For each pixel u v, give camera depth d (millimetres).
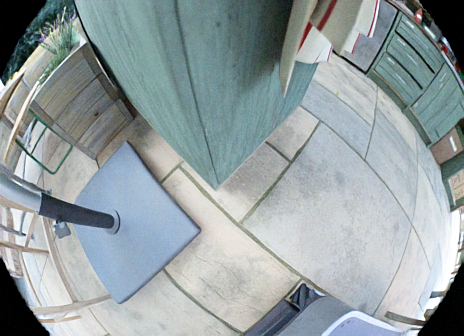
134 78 188
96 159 563
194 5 59
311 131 621
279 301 373
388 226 443
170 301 361
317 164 558
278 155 571
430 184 512
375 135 636
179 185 522
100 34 153
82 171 531
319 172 545
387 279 332
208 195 515
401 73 550
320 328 145
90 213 288
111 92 442
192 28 74
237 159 377
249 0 77
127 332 259
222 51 110
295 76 292
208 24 79
